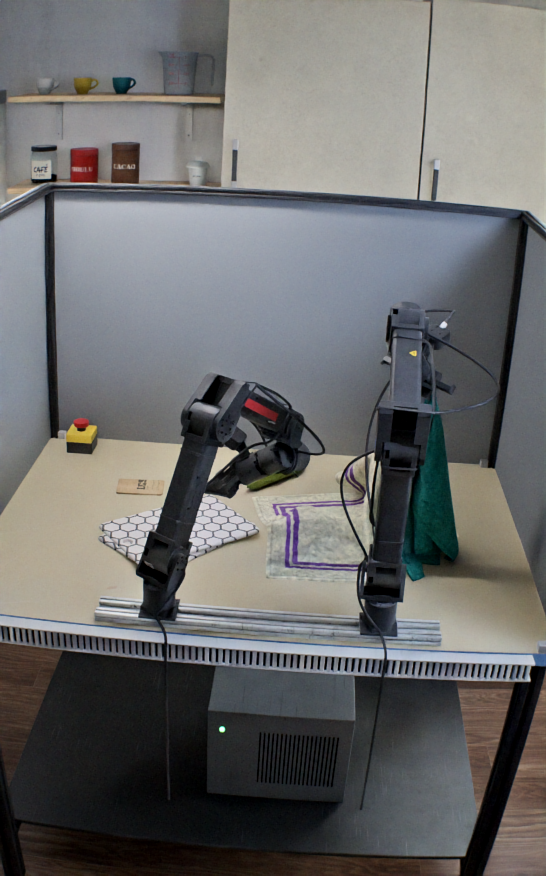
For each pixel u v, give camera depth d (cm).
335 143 273.4
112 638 170.7
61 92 301.6
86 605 179.1
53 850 225.4
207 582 189.3
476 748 271.1
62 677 259.5
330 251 227.1
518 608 184.0
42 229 225.3
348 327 234.6
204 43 293.2
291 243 227.0
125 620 174.0
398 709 253.6
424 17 256.0
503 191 276.2
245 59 264.3
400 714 251.6
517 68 260.3
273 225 225.5
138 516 209.9
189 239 228.2
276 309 234.0
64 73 298.8
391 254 226.3
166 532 170.6
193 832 207.6
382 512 162.7
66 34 293.1
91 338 240.3
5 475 211.8
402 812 216.0
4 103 295.4
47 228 227.2
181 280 232.6
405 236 224.2
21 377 219.3
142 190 222.1
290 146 274.5
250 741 212.3
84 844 228.7
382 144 272.7
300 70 264.9
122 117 304.6
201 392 172.4
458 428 243.4
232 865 225.6
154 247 229.6
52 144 309.1
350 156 274.8
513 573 196.6
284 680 220.8
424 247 225.0
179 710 249.8
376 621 170.2
